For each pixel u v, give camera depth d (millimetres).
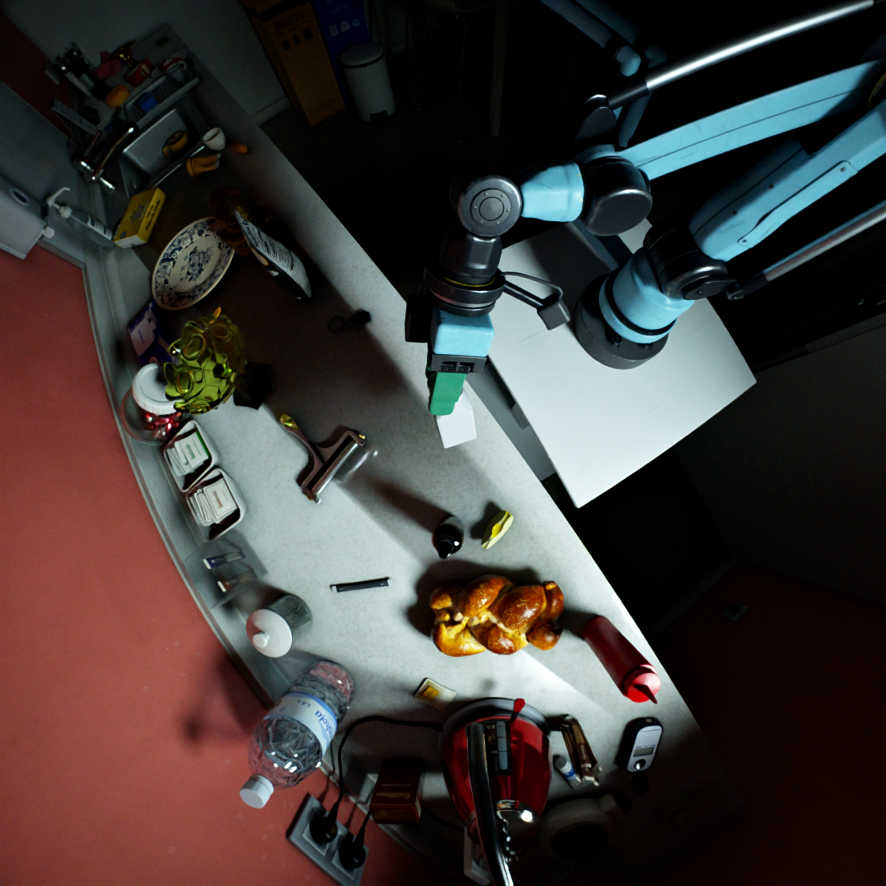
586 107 169
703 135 155
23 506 278
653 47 194
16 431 306
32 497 296
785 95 110
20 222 344
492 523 515
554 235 537
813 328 533
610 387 508
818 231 1407
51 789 139
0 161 352
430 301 270
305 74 1318
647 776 458
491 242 221
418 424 548
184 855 188
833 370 454
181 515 553
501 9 842
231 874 205
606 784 463
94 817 152
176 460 500
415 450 545
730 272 1420
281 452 558
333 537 540
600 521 1360
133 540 432
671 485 1352
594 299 476
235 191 584
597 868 393
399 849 404
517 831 289
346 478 547
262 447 561
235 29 1066
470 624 465
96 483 415
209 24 967
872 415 409
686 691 861
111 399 531
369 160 1601
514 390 516
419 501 537
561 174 187
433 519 533
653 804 447
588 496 495
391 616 523
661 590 1311
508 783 339
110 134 729
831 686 507
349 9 1074
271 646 436
